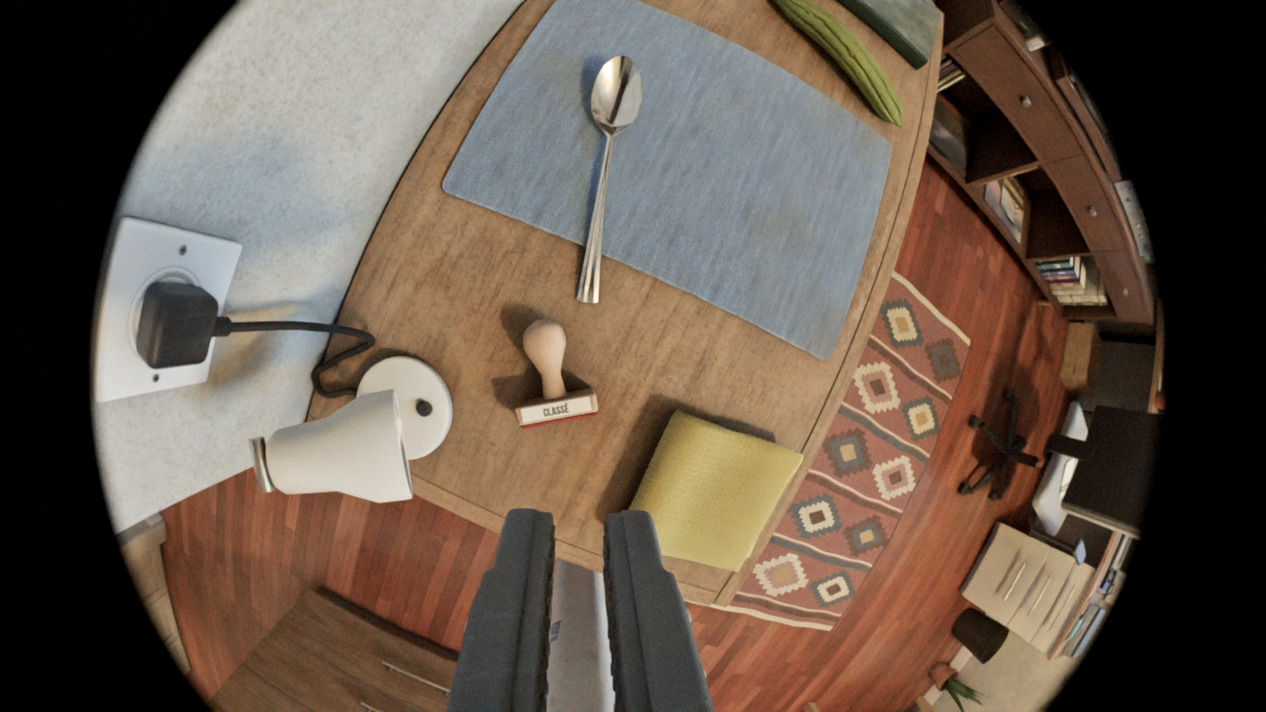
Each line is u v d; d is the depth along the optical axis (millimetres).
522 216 274
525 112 265
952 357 1256
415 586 1098
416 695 838
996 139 886
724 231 293
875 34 294
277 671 606
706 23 275
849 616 1332
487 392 288
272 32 85
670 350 302
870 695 1452
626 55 268
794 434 323
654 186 283
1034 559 1080
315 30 109
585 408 270
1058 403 1431
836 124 295
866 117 302
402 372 266
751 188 292
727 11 275
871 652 1392
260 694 499
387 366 264
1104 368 1301
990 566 1302
